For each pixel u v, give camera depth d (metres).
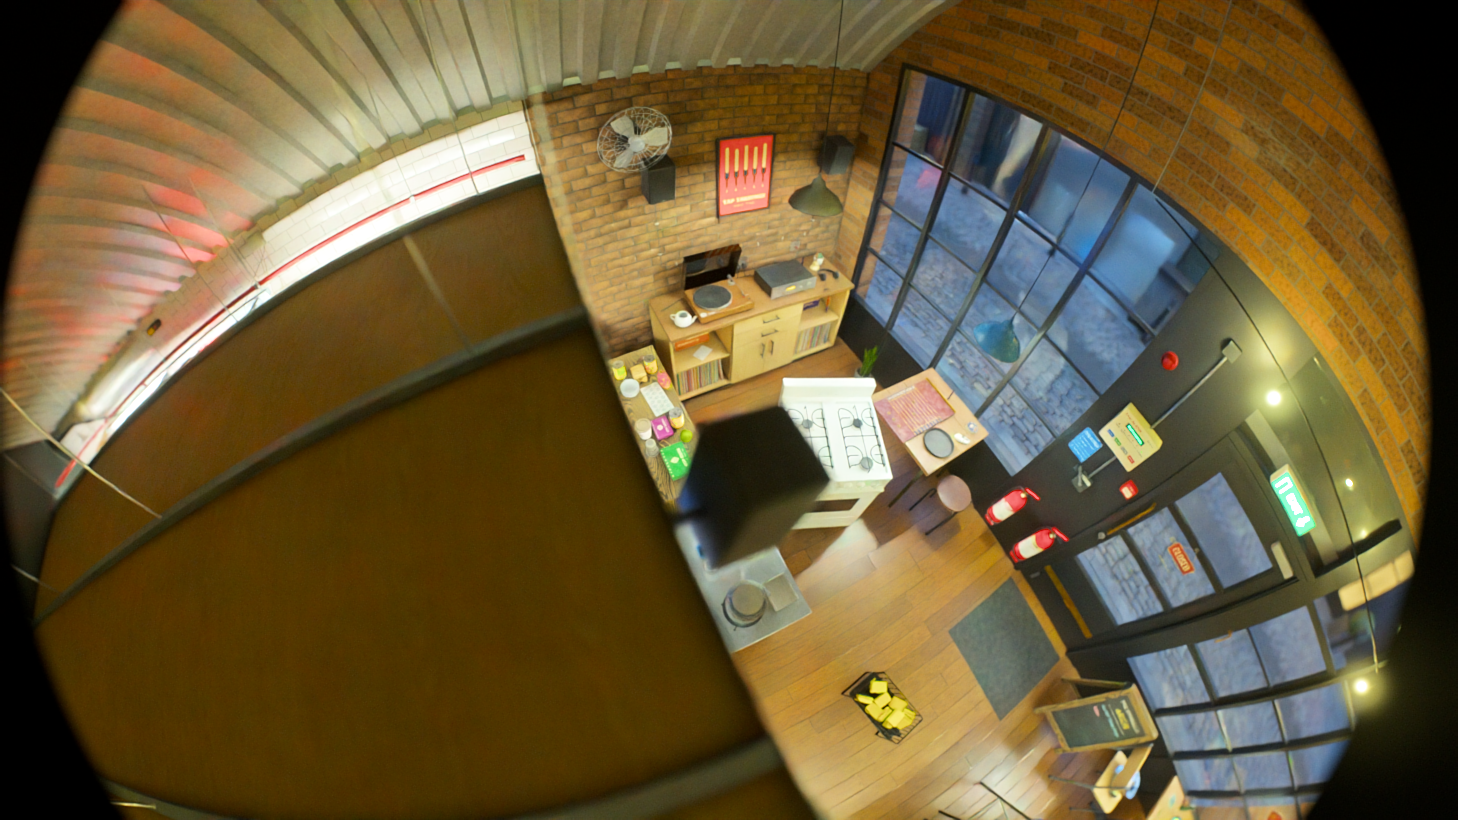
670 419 2.273
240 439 0.747
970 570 2.666
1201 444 1.081
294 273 1.541
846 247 3.418
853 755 1.962
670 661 0.532
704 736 0.465
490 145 1.727
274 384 0.879
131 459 0.646
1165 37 0.512
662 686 0.509
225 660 0.383
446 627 0.538
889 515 2.983
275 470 0.693
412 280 1.137
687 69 1.839
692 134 2.204
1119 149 1.038
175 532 0.525
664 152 2.234
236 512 0.607
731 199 2.711
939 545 2.810
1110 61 0.825
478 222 1.347
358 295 1.123
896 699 1.963
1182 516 1.233
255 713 0.343
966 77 1.590
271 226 1.269
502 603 0.573
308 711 0.390
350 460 0.723
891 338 3.343
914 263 2.750
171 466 0.660
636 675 0.518
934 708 2.090
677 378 3.348
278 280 1.493
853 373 3.843
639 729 0.469
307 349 0.968
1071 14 0.834
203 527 0.560
